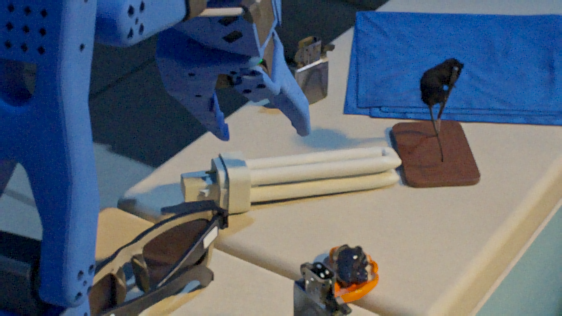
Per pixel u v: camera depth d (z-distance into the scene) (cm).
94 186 49.5
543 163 83.6
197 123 191.6
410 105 89.9
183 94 70.6
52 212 48.6
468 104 90.1
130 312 64.5
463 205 79.1
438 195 80.2
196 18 64.9
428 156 83.5
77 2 46.9
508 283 80.3
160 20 52.4
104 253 74.7
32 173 48.6
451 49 98.1
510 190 80.7
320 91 90.9
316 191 79.2
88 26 48.1
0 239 51.2
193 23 65.3
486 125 88.2
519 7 106.5
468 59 96.5
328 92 92.6
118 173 178.9
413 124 87.3
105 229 76.9
